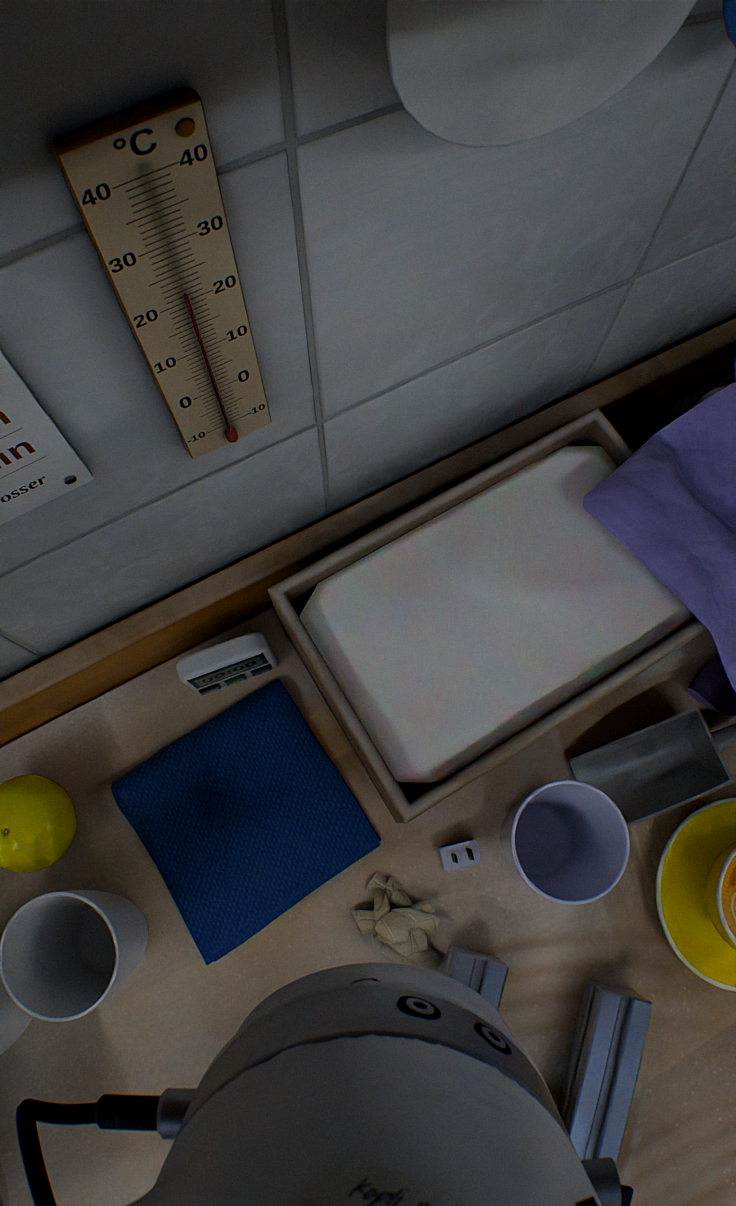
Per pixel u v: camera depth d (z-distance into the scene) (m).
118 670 0.572
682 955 0.523
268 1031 0.127
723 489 0.538
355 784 0.578
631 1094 0.475
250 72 0.225
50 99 0.199
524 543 0.540
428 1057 0.110
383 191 0.306
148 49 0.201
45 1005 0.439
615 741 0.567
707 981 0.518
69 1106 0.151
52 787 0.528
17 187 0.219
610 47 0.214
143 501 0.425
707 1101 0.508
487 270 0.398
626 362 0.624
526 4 0.186
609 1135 0.466
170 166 0.231
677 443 0.540
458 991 0.173
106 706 0.592
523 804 0.474
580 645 0.522
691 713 0.566
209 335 0.316
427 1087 0.099
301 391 0.409
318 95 0.246
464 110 0.211
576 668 0.516
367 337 0.397
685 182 0.414
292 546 0.565
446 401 0.514
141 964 0.532
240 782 0.570
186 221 0.255
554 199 0.369
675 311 0.579
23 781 0.521
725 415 0.524
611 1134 0.466
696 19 0.296
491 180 0.333
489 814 0.573
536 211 0.371
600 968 0.538
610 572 0.535
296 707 0.587
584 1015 0.514
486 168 0.324
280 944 0.539
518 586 0.524
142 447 0.379
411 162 0.298
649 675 0.611
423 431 0.538
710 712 0.602
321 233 0.310
